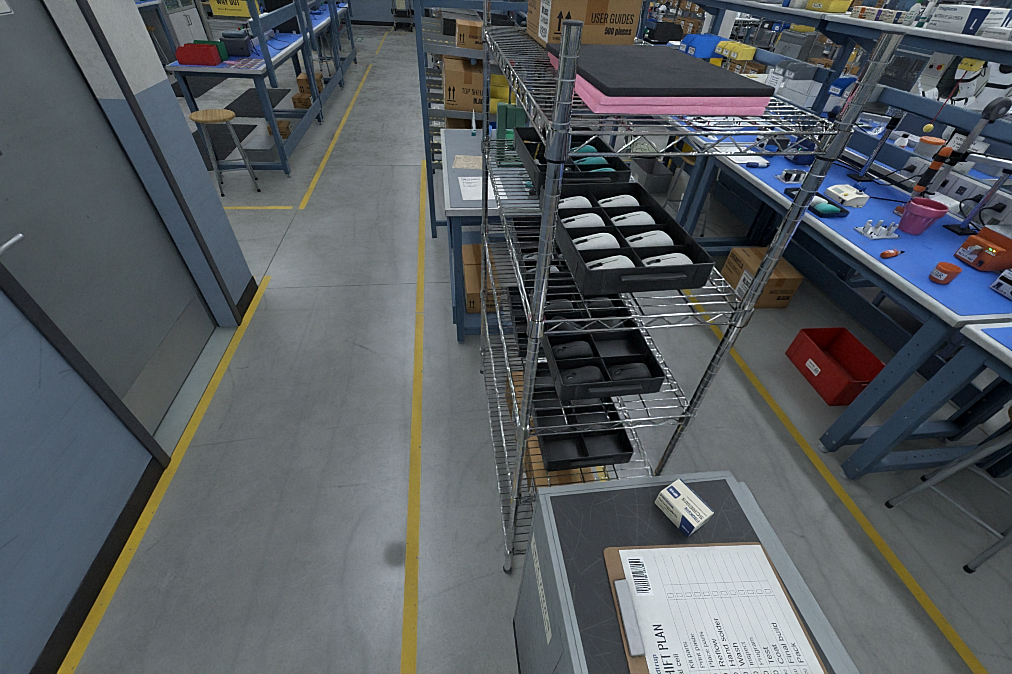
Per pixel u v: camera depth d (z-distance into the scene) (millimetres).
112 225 1837
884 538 1821
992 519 1913
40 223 1522
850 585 1676
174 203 2094
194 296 2380
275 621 1497
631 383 1103
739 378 2479
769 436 2182
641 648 698
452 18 3032
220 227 2472
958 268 1659
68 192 1639
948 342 2616
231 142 4864
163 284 2133
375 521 1765
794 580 821
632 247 955
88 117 1754
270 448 1996
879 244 1897
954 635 1572
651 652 703
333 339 2562
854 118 638
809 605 791
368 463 1960
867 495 1965
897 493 1981
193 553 1648
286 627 1485
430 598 1567
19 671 1273
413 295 2924
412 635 1482
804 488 1974
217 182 4095
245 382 2284
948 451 2016
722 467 2033
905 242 1921
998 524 1897
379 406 2205
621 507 887
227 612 1511
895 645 1538
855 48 5964
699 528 863
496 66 3922
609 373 1184
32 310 1340
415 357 2480
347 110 6052
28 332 1336
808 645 723
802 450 2129
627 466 2012
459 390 2310
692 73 751
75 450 1474
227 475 1888
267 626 1485
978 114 2033
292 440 2032
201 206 2295
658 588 774
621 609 741
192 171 2234
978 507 1952
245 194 3938
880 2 5601
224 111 3700
